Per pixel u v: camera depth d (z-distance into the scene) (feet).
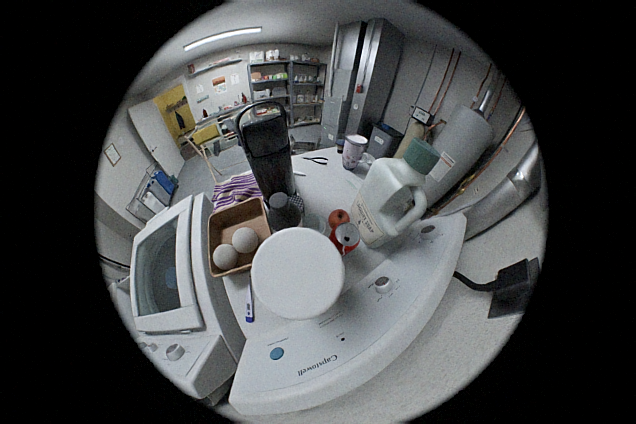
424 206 0.537
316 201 1.328
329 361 0.291
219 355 0.296
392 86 3.589
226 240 0.954
